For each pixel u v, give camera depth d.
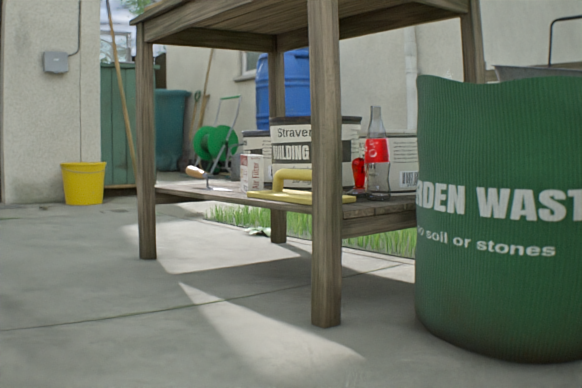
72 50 3.708
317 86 1.098
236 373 0.879
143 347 1.003
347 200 1.249
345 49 5.055
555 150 0.759
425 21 1.492
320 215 1.098
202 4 1.487
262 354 0.964
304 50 5.040
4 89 3.477
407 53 4.292
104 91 3.958
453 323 0.914
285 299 1.322
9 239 2.171
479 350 0.869
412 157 1.390
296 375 0.862
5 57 3.476
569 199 0.742
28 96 3.560
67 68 3.626
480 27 1.361
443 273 0.942
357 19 1.717
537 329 0.768
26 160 3.557
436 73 4.203
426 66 4.284
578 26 5.164
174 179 5.934
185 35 1.890
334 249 1.097
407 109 4.324
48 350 0.967
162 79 8.184
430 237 0.982
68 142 3.702
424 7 1.491
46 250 1.957
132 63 4.045
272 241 2.095
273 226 2.088
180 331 1.099
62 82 3.677
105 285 1.470
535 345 0.771
